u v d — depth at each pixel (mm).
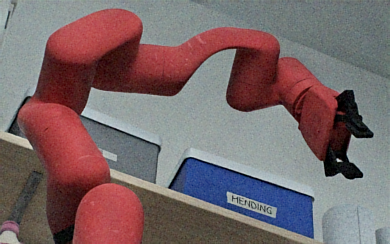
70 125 1692
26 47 2796
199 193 2357
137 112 2809
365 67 3367
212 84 3012
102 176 1648
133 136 2386
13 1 2435
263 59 1928
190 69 1899
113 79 1871
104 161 1667
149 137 2400
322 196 2896
